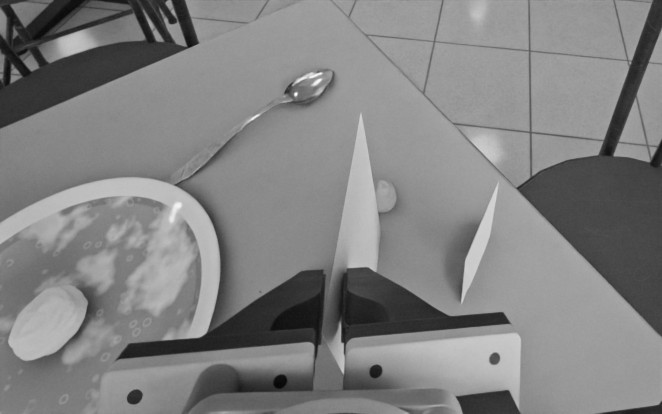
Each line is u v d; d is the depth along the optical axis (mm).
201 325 234
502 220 295
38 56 1326
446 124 350
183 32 804
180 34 1477
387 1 1619
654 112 1279
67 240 274
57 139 334
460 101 1296
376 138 339
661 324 496
